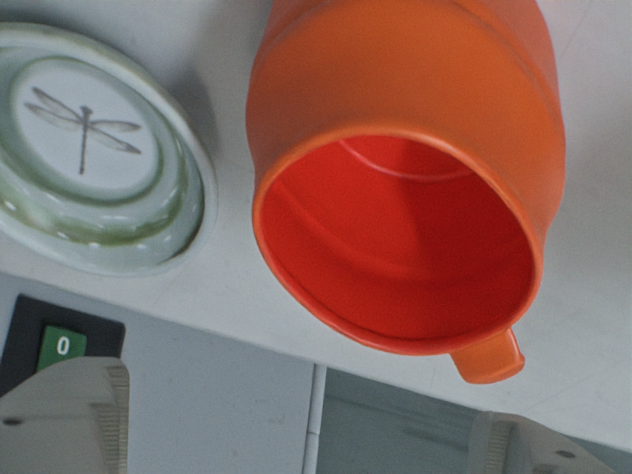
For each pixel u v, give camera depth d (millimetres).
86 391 87
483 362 294
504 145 244
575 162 321
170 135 320
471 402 444
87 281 408
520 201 246
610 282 366
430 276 319
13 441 77
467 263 315
